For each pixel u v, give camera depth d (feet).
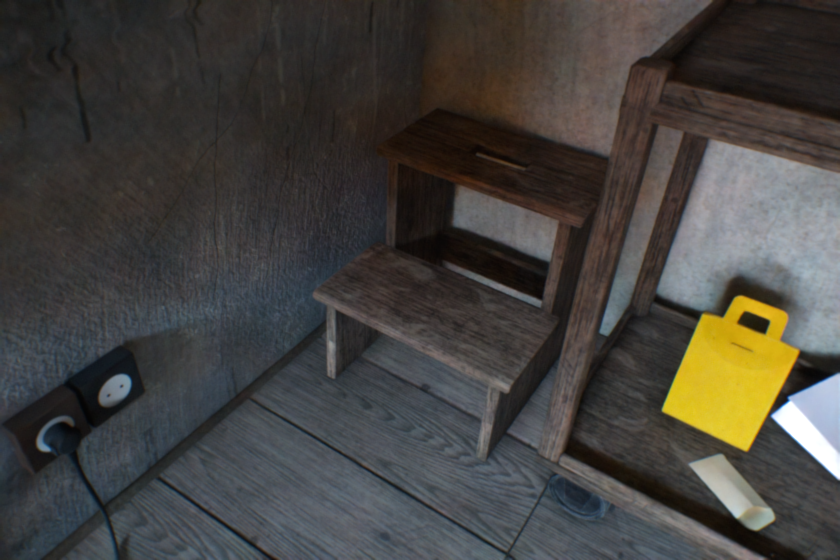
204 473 3.746
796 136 1.976
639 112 2.190
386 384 4.324
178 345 3.536
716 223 3.911
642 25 3.584
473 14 4.087
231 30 2.966
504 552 3.480
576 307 2.743
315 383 4.305
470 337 3.695
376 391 4.274
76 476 3.303
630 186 2.340
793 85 2.302
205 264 3.450
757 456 3.413
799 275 3.802
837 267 3.669
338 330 4.121
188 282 3.399
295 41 3.341
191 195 3.160
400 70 4.259
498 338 3.698
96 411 3.073
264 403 4.158
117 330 3.123
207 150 3.131
